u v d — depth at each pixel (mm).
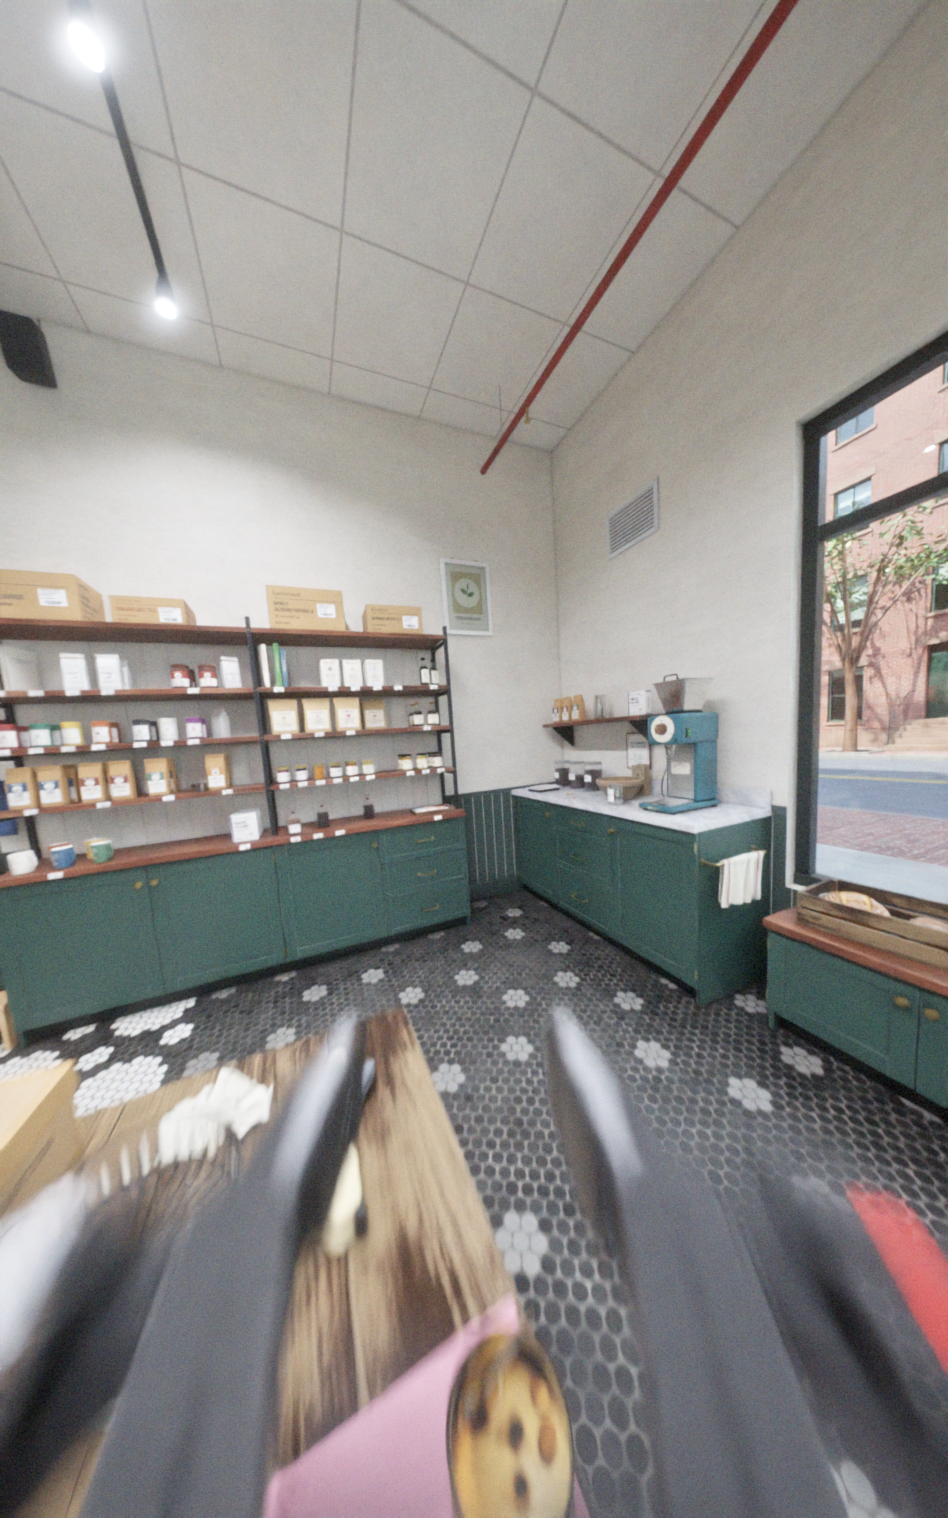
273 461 2391
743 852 1851
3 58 1231
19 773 1854
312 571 2518
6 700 1876
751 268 1757
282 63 1276
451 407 2645
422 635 2511
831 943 1396
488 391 2543
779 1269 50
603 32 1260
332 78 1311
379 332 2131
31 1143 451
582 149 1511
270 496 2398
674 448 2178
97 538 2099
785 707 1810
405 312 2041
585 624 2973
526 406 2255
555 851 2725
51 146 1413
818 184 1526
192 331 2060
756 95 1410
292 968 2335
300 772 2310
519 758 3219
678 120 1455
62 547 2047
